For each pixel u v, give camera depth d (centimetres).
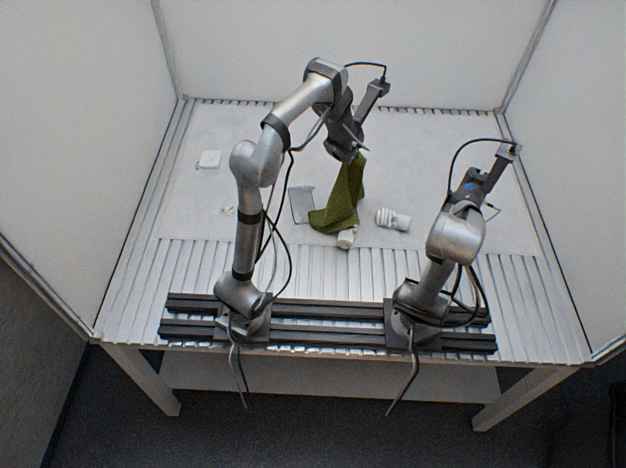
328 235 127.2
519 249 125.5
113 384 175.7
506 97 158.1
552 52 131.7
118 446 161.8
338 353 105.8
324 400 173.6
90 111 102.8
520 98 151.3
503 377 180.8
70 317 95.4
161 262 120.3
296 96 75.9
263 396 174.0
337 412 170.9
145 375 130.6
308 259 121.9
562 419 171.0
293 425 167.6
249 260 88.5
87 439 163.1
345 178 114.2
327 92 79.4
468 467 160.0
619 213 99.6
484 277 119.5
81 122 99.1
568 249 118.8
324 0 134.9
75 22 94.9
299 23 141.1
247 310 93.4
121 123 119.2
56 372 159.4
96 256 108.7
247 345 106.1
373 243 125.7
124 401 171.7
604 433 131.6
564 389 178.3
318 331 104.6
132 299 113.1
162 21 140.8
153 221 129.2
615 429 125.3
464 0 133.2
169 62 152.5
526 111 146.4
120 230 121.6
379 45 146.0
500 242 126.9
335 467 159.1
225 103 164.8
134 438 163.6
